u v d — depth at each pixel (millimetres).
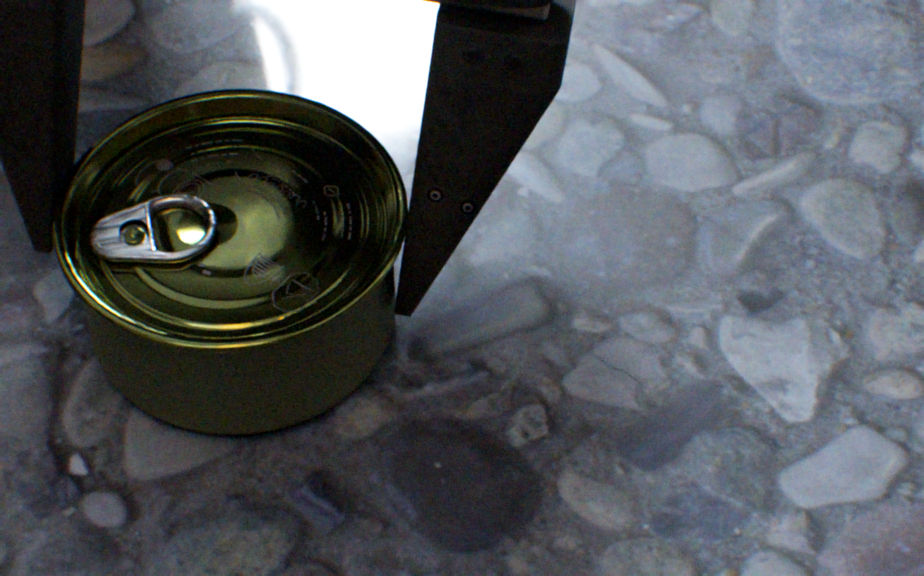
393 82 656
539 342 598
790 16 670
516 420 583
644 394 588
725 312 603
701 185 631
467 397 588
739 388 588
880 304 604
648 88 653
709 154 638
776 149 638
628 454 576
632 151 639
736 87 653
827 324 600
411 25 670
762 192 629
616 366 593
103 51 666
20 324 605
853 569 555
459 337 600
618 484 571
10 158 572
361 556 559
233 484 573
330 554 560
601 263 614
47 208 579
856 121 644
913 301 605
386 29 669
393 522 565
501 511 567
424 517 566
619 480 572
